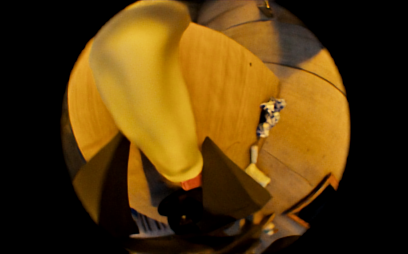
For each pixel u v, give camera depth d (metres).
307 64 0.097
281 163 0.257
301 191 0.148
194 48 0.064
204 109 0.101
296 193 0.167
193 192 0.138
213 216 0.057
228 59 0.087
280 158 0.261
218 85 0.097
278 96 0.228
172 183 0.128
